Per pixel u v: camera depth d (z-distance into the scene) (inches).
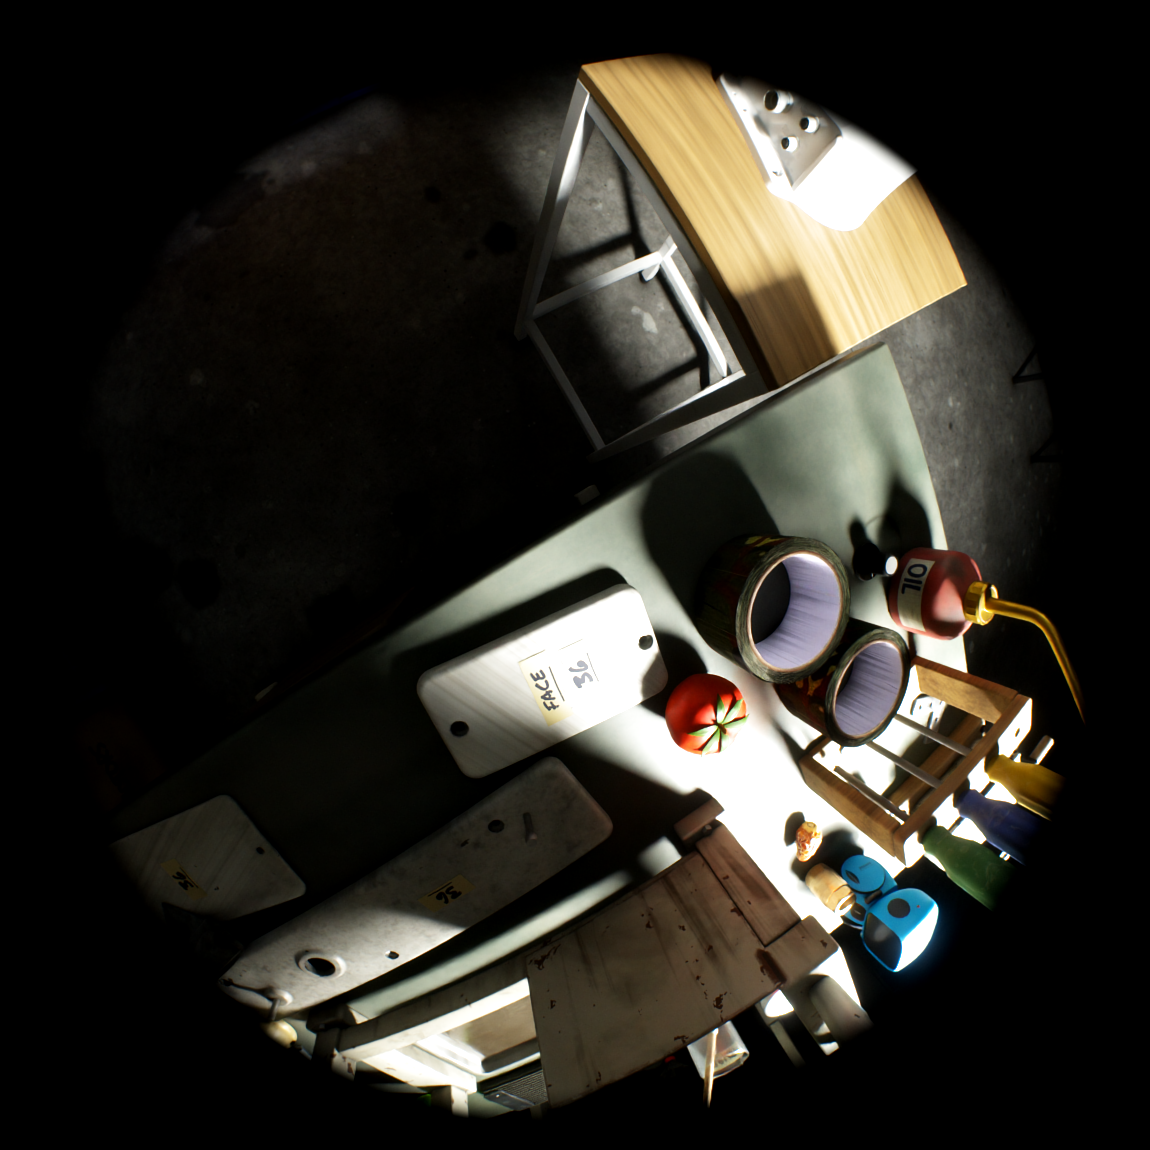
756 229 12.84
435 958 11.72
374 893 10.22
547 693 10.38
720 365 36.99
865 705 12.19
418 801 10.70
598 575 10.75
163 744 30.89
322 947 10.16
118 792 24.42
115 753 25.94
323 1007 11.07
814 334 13.98
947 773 14.64
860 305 14.25
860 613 12.99
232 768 9.45
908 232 14.29
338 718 9.89
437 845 10.39
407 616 10.32
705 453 10.85
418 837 10.87
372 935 10.43
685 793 12.54
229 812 9.41
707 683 10.58
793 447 11.42
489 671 9.98
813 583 11.00
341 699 9.84
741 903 9.49
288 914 10.39
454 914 10.86
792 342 13.84
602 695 10.73
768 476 11.38
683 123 11.58
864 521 12.43
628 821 12.26
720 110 11.72
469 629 10.26
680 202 12.15
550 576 10.49
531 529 30.30
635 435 27.30
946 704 15.17
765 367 13.94
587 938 10.69
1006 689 10.39
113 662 28.82
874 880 13.79
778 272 13.29
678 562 11.18
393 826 10.66
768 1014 13.41
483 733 10.20
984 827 8.16
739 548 10.50
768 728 12.85
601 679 10.65
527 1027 12.99
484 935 11.93
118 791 24.46
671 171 11.86
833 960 7.25
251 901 9.90
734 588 9.70
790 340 13.81
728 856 10.95
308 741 9.81
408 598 33.68
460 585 10.23
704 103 11.55
